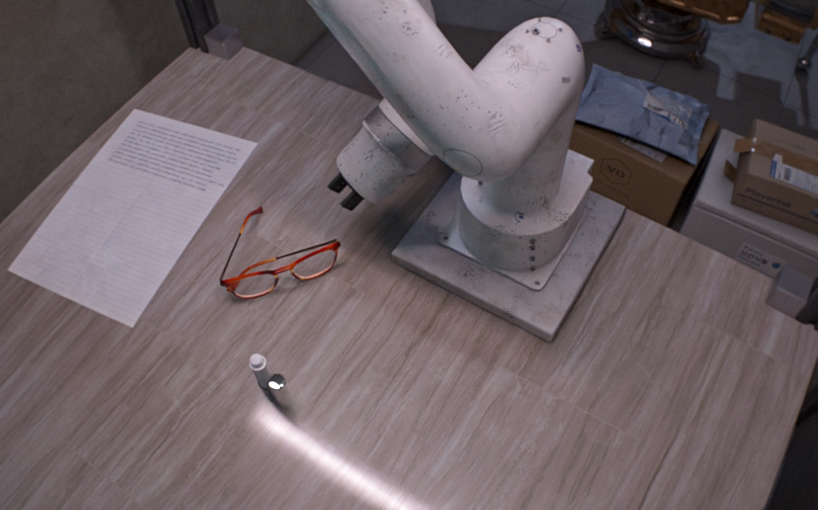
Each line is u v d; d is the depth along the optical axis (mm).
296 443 684
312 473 666
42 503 657
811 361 693
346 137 900
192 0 925
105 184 883
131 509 652
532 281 742
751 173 1430
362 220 826
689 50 2056
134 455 683
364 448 677
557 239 717
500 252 724
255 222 834
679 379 695
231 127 923
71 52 1393
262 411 704
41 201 876
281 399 682
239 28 1842
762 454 643
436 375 715
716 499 624
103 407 714
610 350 718
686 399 682
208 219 841
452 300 762
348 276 786
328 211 836
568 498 638
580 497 637
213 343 749
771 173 1426
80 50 1412
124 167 897
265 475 667
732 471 637
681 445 657
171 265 807
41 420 708
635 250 783
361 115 920
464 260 767
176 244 823
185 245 821
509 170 526
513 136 505
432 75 473
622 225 803
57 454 686
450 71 472
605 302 749
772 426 658
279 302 772
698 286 753
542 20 556
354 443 681
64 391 725
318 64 2143
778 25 1881
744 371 694
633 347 718
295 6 2009
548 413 686
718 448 652
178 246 821
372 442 680
